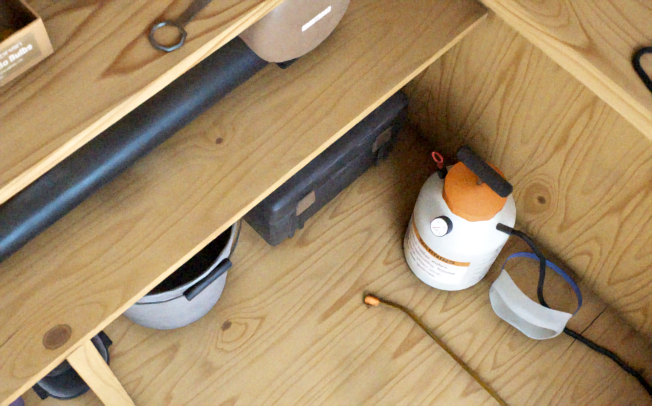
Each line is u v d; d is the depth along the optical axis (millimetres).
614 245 1507
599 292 1647
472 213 1403
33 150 749
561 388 1578
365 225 1688
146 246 1147
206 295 1472
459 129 1648
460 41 1461
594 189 1445
